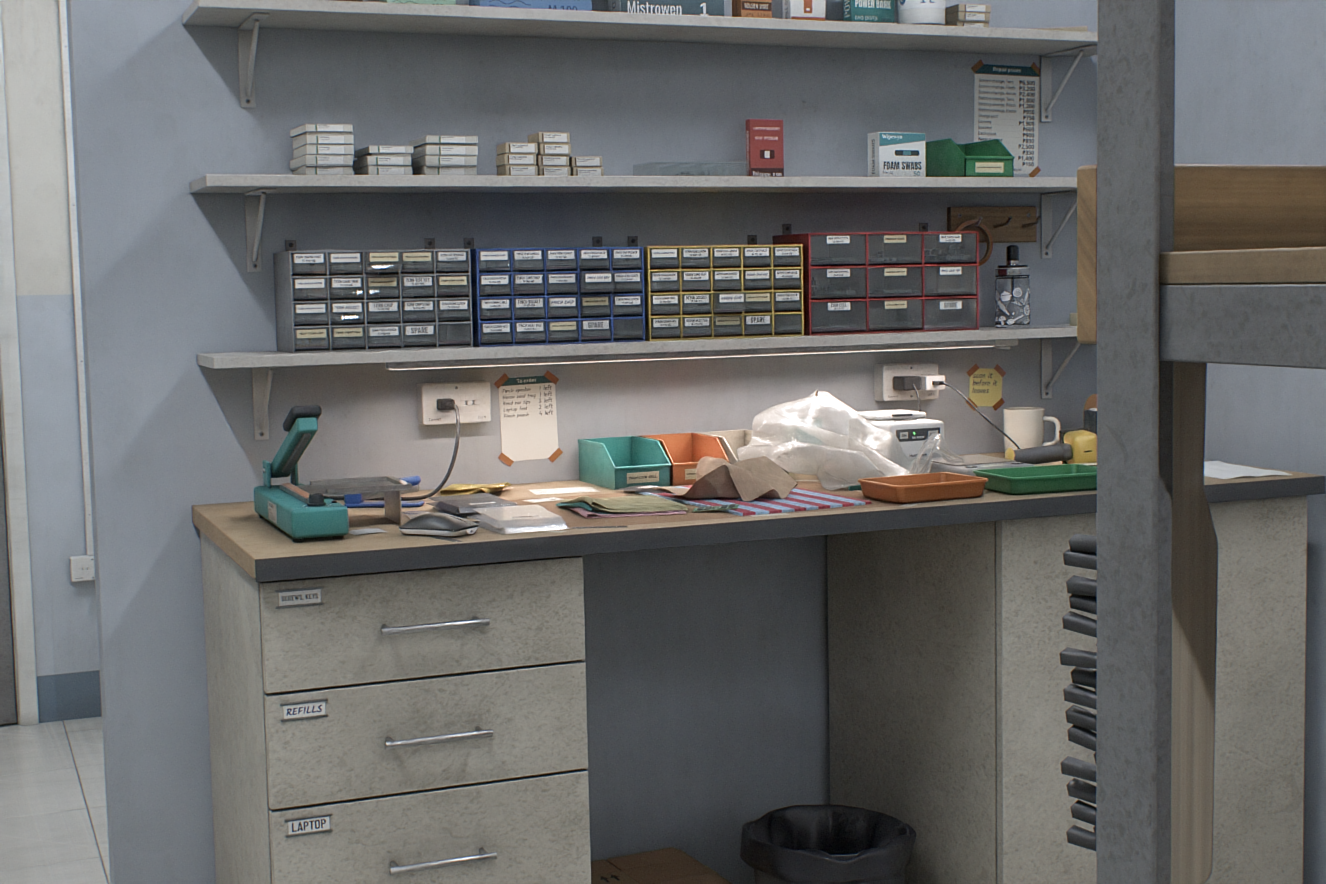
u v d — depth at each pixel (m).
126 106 2.816
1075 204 3.393
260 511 2.676
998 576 2.792
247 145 2.893
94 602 5.165
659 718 3.254
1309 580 3.085
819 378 3.328
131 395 2.852
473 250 2.913
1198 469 0.739
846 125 3.309
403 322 2.933
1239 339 0.609
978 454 3.174
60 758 4.737
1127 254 0.658
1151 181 0.643
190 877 2.947
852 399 3.358
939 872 3.008
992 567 2.803
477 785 2.476
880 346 3.176
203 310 2.886
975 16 3.216
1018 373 3.496
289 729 2.367
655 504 2.677
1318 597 3.067
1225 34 3.211
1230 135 3.213
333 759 2.393
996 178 3.211
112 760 2.884
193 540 2.907
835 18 3.284
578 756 2.530
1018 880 2.838
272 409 2.941
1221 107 3.231
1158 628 0.697
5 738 4.965
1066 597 2.832
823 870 2.829
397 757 2.427
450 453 3.064
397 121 2.984
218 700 2.787
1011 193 3.458
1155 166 0.641
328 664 2.380
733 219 3.235
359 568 2.356
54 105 5.020
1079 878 2.884
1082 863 2.884
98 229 2.814
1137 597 0.664
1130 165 0.654
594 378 3.155
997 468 2.921
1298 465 3.096
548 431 3.128
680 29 3.000
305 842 2.387
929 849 3.036
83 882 3.737
